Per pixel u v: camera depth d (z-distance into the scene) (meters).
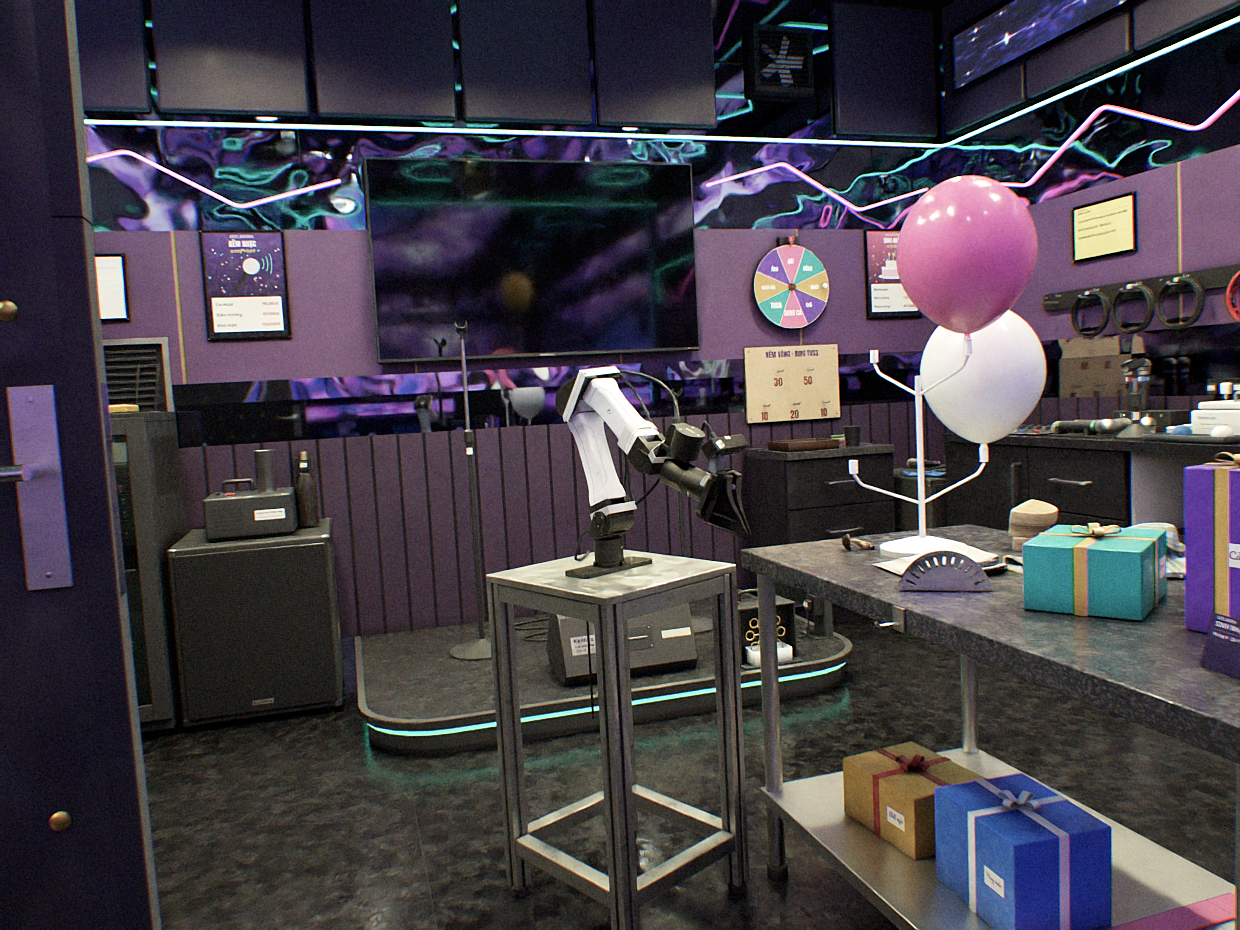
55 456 0.968
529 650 3.516
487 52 3.857
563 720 2.929
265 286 3.680
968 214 1.549
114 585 0.996
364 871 2.134
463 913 1.937
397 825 2.362
